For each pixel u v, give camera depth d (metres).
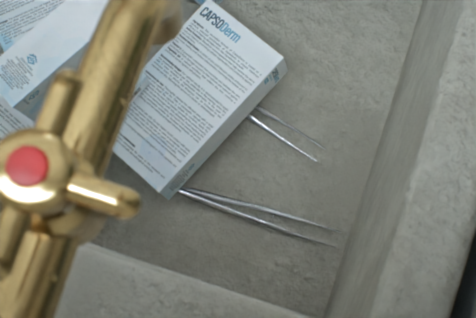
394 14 0.867
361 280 0.611
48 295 0.337
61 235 0.333
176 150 0.790
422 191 0.529
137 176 0.834
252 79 0.795
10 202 0.295
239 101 0.792
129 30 0.358
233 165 0.837
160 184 0.786
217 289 0.520
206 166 0.836
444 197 0.527
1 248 0.294
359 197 0.831
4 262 0.293
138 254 0.819
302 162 0.838
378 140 0.842
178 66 0.808
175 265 0.818
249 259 0.819
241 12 0.867
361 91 0.852
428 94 0.584
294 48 0.860
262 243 0.822
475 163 0.531
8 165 0.294
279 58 0.795
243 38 0.804
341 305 0.685
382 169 0.725
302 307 0.811
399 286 0.517
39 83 0.688
